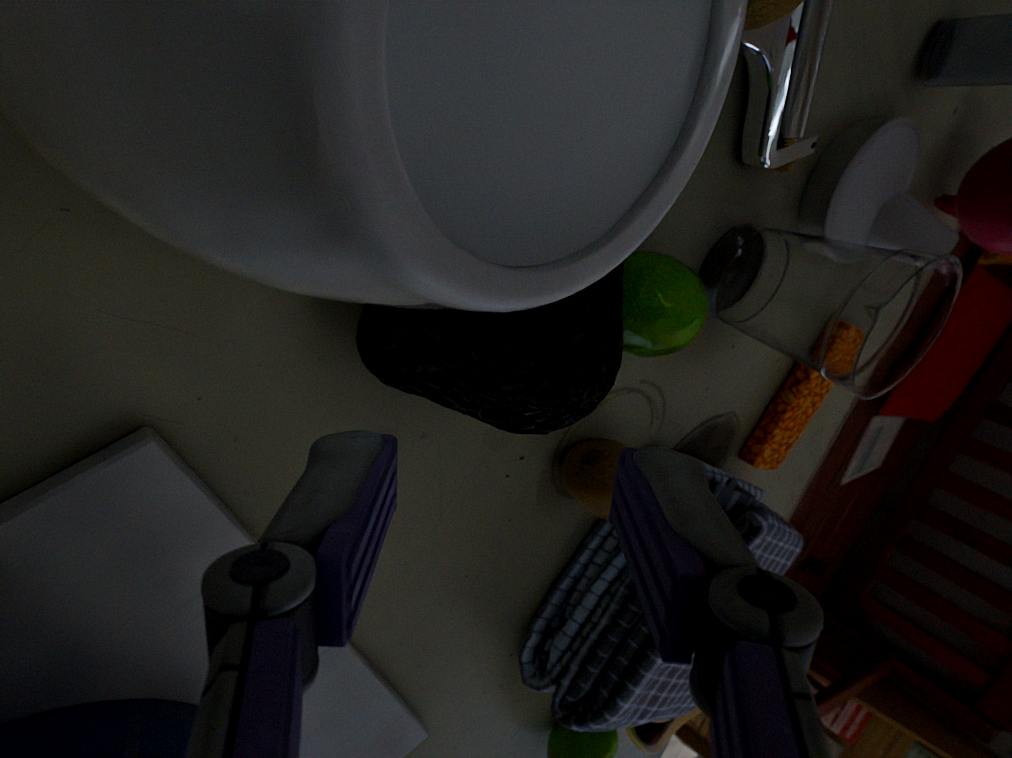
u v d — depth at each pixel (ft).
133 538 0.727
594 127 0.300
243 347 0.732
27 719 0.757
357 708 1.112
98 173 0.332
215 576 0.243
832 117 1.153
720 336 1.285
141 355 0.675
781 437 1.551
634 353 0.974
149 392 0.698
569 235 0.323
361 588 0.298
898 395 5.178
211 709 0.195
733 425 1.490
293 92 0.221
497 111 0.264
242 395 0.759
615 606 1.271
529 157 0.285
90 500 0.680
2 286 0.586
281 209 0.266
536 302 0.322
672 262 0.923
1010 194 1.306
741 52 0.933
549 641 1.358
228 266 0.363
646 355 0.974
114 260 0.622
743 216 1.144
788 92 1.003
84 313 0.629
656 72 0.308
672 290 0.901
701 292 0.939
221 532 0.788
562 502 1.244
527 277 0.309
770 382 1.496
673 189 0.345
